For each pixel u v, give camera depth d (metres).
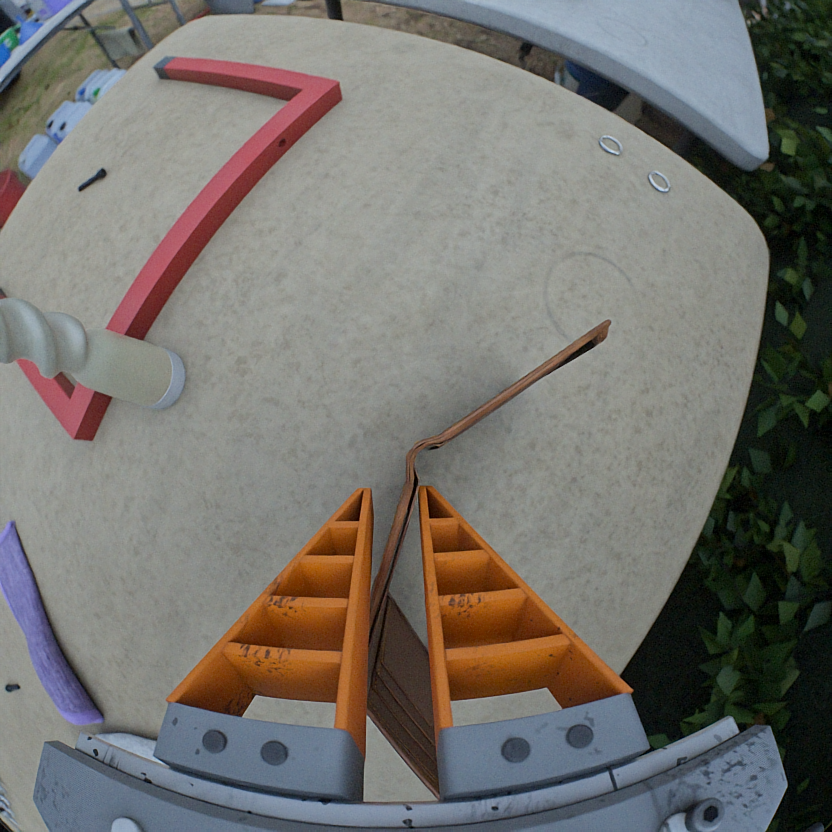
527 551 0.204
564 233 0.225
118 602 0.195
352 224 0.224
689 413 0.213
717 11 0.306
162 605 0.197
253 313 0.217
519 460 0.209
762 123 0.255
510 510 0.206
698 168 0.708
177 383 0.204
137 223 0.225
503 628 0.081
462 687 0.068
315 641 0.081
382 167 0.229
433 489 0.118
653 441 0.211
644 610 0.200
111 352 0.146
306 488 0.207
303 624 0.078
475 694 0.071
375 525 0.205
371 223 0.224
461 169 0.229
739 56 0.279
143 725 0.183
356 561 0.088
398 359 0.215
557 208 0.227
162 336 0.215
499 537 0.205
